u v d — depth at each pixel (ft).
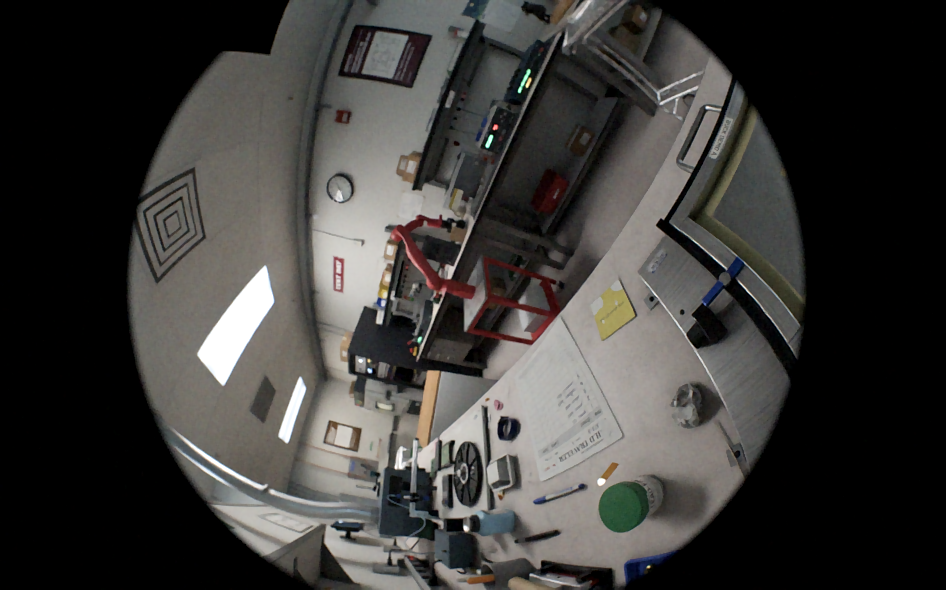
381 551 2.526
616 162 4.818
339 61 4.129
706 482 0.335
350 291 9.625
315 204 7.023
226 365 4.295
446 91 4.311
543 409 1.421
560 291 6.248
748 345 0.370
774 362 0.257
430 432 5.713
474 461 1.895
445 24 3.765
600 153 5.495
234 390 4.642
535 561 0.773
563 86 4.921
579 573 0.486
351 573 1.257
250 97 2.627
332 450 11.194
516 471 1.411
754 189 0.317
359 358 8.615
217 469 1.638
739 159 0.354
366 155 6.181
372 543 2.971
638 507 0.426
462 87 5.072
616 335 1.059
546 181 6.092
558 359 1.454
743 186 0.359
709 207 0.504
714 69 0.395
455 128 5.858
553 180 5.711
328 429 12.107
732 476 0.251
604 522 0.500
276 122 3.990
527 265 7.284
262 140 3.817
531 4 2.835
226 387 4.230
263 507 2.696
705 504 0.280
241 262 4.647
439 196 7.216
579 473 0.922
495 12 3.500
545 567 0.636
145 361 1.350
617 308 1.094
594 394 1.067
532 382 1.647
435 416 5.866
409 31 3.813
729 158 0.395
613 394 0.953
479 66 4.664
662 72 2.934
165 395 1.763
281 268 7.113
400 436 13.829
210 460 1.671
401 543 3.408
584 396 1.129
